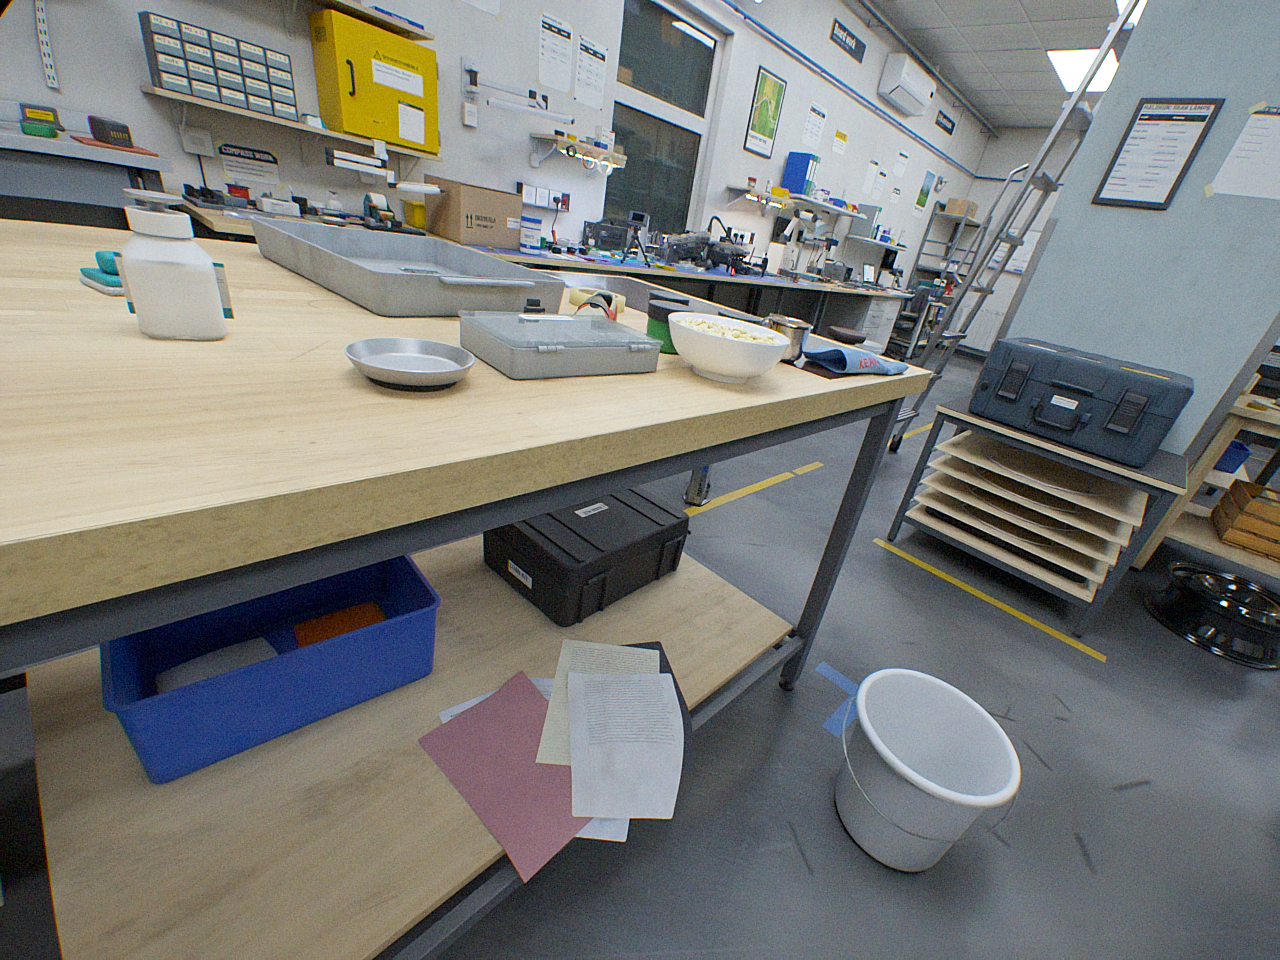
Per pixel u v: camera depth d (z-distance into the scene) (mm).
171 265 453
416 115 2380
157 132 2051
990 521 2139
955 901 1030
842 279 5640
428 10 2470
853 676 1524
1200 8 1791
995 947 975
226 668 939
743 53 3845
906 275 7468
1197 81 1829
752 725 1308
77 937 624
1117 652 1876
